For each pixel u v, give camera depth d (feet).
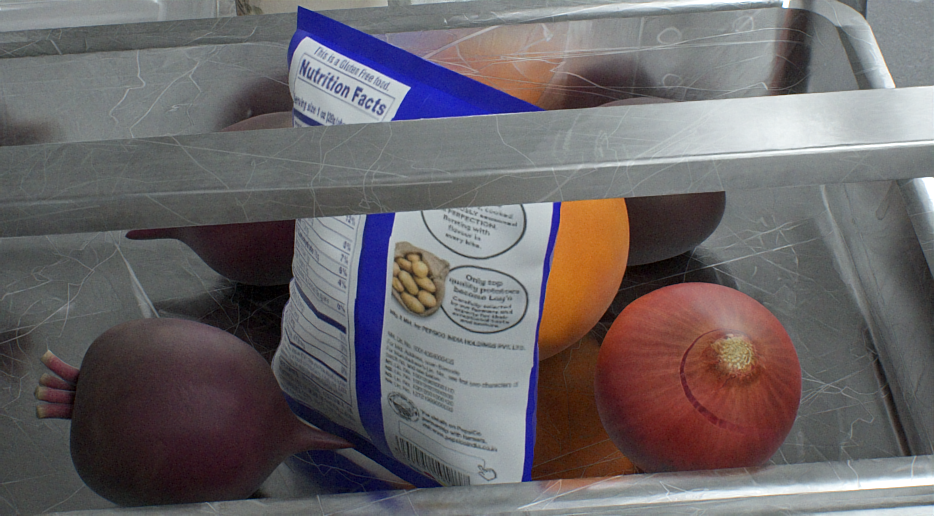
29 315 2.873
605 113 1.955
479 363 2.324
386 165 1.901
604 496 2.188
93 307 2.880
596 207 2.555
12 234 1.903
